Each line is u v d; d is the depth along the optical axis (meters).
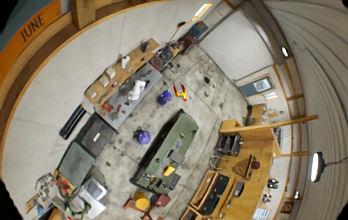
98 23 0.517
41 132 0.452
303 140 3.311
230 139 3.796
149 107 3.094
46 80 0.361
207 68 4.807
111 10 0.554
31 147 0.298
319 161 0.286
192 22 2.976
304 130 3.532
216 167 3.757
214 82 4.819
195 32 3.598
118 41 0.967
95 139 1.515
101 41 0.721
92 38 0.589
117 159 2.323
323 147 0.730
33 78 0.228
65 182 0.923
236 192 2.383
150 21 1.158
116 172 2.209
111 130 1.708
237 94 5.698
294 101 4.006
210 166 3.705
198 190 3.143
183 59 4.182
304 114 3.869
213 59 5.180
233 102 5.289
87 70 0.827
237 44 3.928
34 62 0.213
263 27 2.537
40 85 0.316
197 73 4.385
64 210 0.628
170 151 2.537
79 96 0.959
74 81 0.721
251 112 5.833
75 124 1.054
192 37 3.602
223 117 4.612
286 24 1.317
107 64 1.132
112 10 0.558
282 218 1.529
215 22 3.699
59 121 0.744
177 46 3.163
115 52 1.094
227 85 5.340
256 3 2.235
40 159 0.450
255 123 5.087
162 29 1.731
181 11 1.578
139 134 2.447
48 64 0.318
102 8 0.513
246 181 2.503
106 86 1.193
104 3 0.496
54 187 0.731
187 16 2.083
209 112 4.231
